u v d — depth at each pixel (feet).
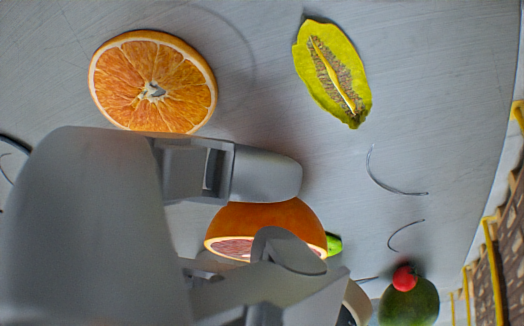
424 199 0.679
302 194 0.696
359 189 0.665
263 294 0.246
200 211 0.797
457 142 0.523
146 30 0.404
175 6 0.377
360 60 0.408
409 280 0.949
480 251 7.909
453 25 0.351
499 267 6.045
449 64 0.400
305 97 0.484
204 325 0.199
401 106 0.476
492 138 0.502
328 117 0.512
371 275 1.108
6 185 0.837
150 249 0.170
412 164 0.585
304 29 0.385
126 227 0.172
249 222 0.558
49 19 0.386
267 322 0.240
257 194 0.457
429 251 0.918
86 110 0.540
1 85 0.493
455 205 0.693
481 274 7.531
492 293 6.334
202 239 0.937
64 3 0.366
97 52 0.420
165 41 0.403
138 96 0.495
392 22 0.366
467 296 8.733
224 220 0.583
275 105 0.502
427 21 0.355
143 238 0.173
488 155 0.540
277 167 0.460
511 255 5.055
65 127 0.277
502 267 6.002
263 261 0.311
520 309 4.265
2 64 0.451
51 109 0.543
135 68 0.446
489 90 0.421
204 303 0.219
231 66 0.450
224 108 0.516
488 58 0.377
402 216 0.745
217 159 0.483
